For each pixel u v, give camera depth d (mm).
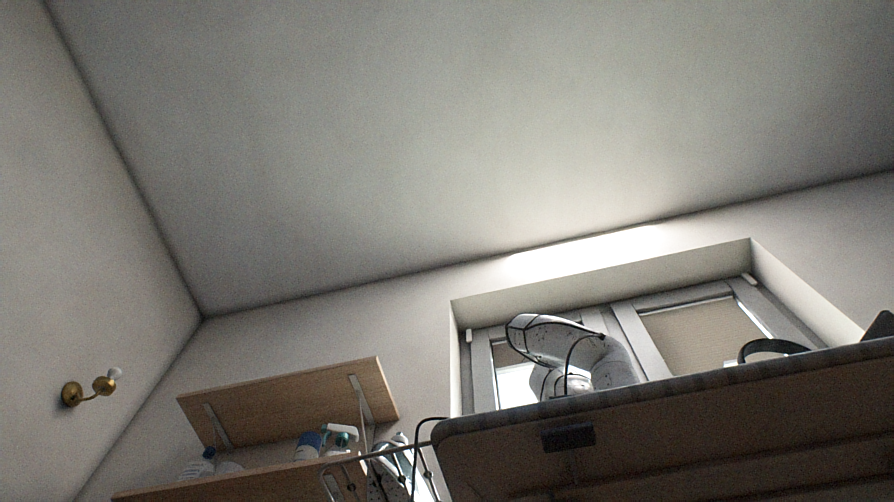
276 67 2060
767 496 809
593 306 2118
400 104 2110
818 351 732
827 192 2133
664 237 2143
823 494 798
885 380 721
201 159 2222
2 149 1669
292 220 2330
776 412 749
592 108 2099
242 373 2039
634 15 1952
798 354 738
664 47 1996
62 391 1686
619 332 1938
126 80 2091
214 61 2054
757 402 742
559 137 2150
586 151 2172
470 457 797
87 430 1751
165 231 2366
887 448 772
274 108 2127
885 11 1924
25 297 1635
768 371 730
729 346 1734
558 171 2210
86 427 1750
